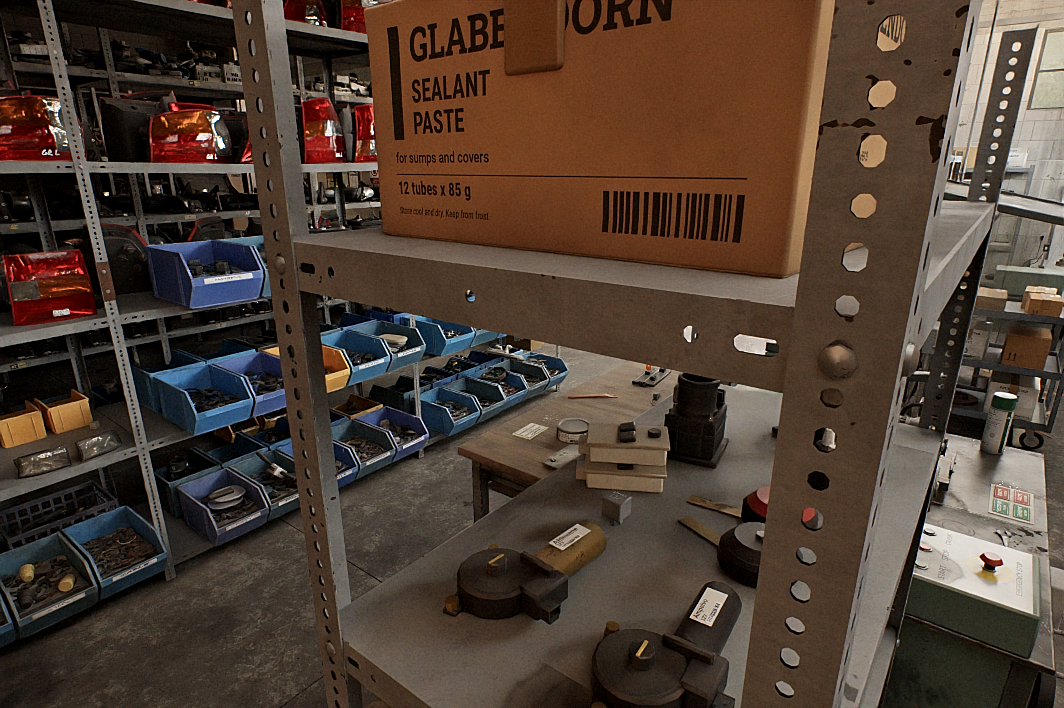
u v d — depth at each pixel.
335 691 0.619
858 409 0.241
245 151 2.663
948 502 1.734
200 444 4.042
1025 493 1.772
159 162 2.450
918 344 0.307
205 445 4.027
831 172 0.227
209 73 3.922
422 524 3.136
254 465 3.219
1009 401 1.960
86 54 5.369
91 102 6.780
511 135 0.398
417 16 0.428
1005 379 4.049
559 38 0.356
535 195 0.399
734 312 0.265
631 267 0.346
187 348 6.158
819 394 0.249
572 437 2.020
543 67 0.368
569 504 0.815
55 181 6.985
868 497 0.247
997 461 1.971
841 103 0.219
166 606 2.559
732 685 0.532
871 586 0.655
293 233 0.505
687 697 0.494
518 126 0.393
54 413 2.597
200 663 2.266
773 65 0.288
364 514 3.227
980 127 6.752
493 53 0.393
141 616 2.503
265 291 2.688
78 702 2.103
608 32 0.338
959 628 1.245
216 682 2.182
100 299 2.458
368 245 0.444
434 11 0.417
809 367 0.249
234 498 2.888
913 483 0.866
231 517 2.852
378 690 0.563
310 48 3.339
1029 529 1.605
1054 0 6.151
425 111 0.446
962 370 5.436
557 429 2.060
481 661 0.558
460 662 0.557
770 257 0.310
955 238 0.474
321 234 0.515
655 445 0.822
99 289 2.708
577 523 0.772
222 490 2.921
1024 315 3.740
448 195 0.452
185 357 3.051
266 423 4.214
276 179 0.455
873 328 0.231
